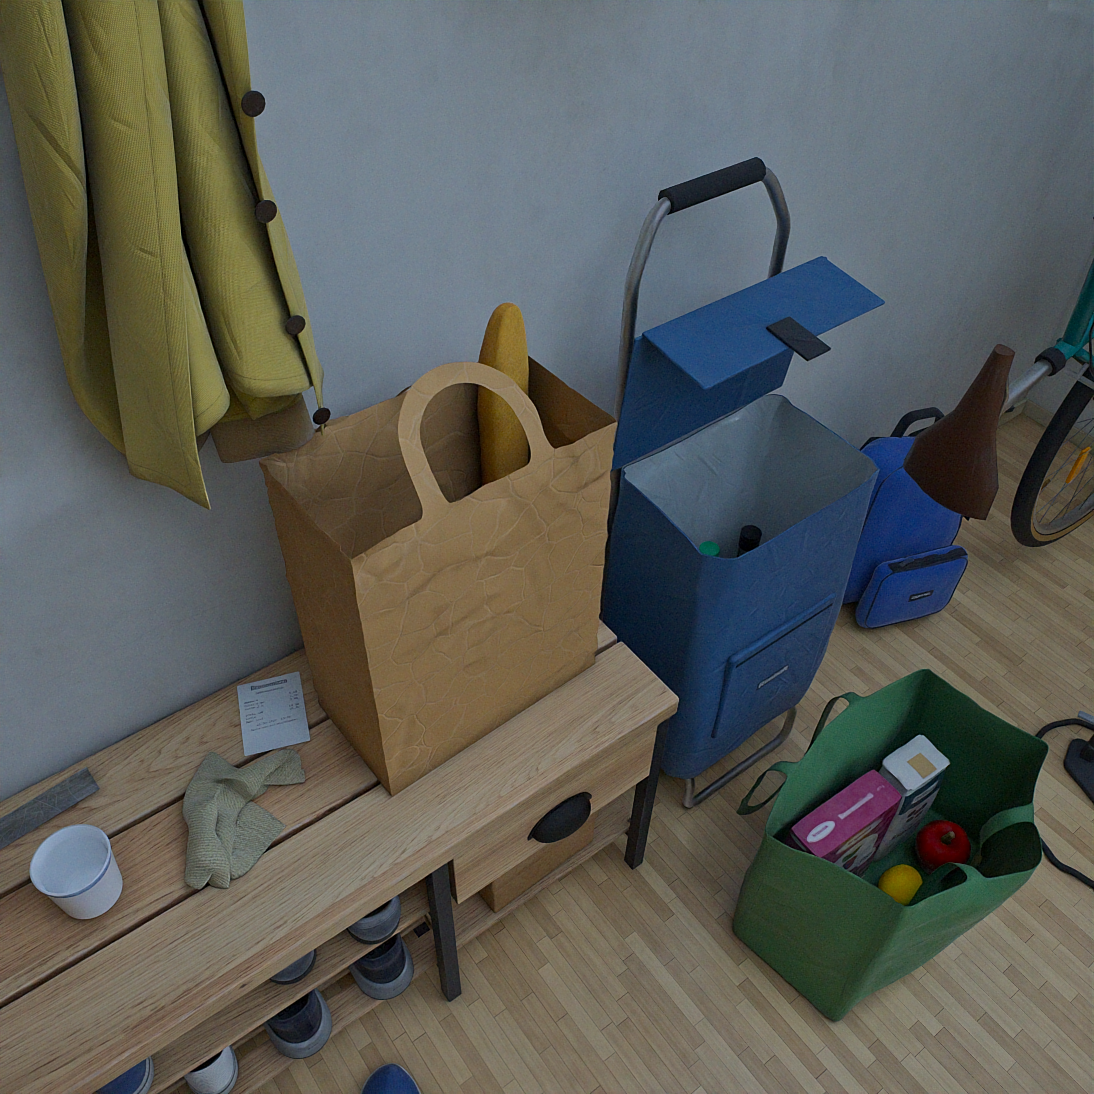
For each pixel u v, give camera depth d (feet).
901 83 4.684
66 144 2.169
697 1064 4.685
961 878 5.063
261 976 3.470
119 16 2.075
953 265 6.048
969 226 5.884
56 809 3.809
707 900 5.245
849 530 4.610
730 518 5.463
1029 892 5.307
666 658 4.749
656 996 4.898
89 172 2.331
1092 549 7.104
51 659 3.655
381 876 3.677
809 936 4.621
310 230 3.257
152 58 2.144
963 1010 4.877
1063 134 5.916
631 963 5.008
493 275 3.854
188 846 3.641
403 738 3.699
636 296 3.930
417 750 3.819
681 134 4.015
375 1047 4.709
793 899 4.533
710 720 4.930
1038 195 6.180
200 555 3.794
